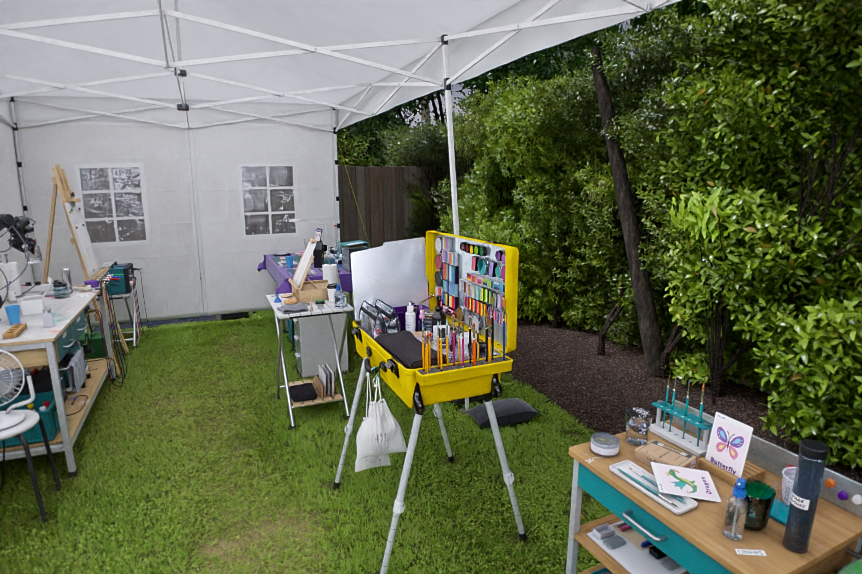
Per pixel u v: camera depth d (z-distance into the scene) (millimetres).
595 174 4635
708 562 1055
